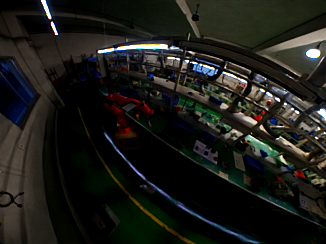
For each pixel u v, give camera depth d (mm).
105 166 1162
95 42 2824
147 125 1195
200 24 1867
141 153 1529
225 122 920
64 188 557
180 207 831
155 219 679
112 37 3356
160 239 471
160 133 1111
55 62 1818
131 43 876
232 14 906
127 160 1357
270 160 764
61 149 1039
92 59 2623
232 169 730
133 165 1305
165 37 908
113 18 1789
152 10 1526
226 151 951
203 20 1583
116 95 728
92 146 1388
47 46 1284
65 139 1282
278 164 657
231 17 1008
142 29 2977
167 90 1288
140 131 1980
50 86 1344
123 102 772
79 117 1920
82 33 2103
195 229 564
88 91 3313
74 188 706
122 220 599
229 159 846
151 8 1428
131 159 1390
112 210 670
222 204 808
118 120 904
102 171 1079
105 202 727
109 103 709
